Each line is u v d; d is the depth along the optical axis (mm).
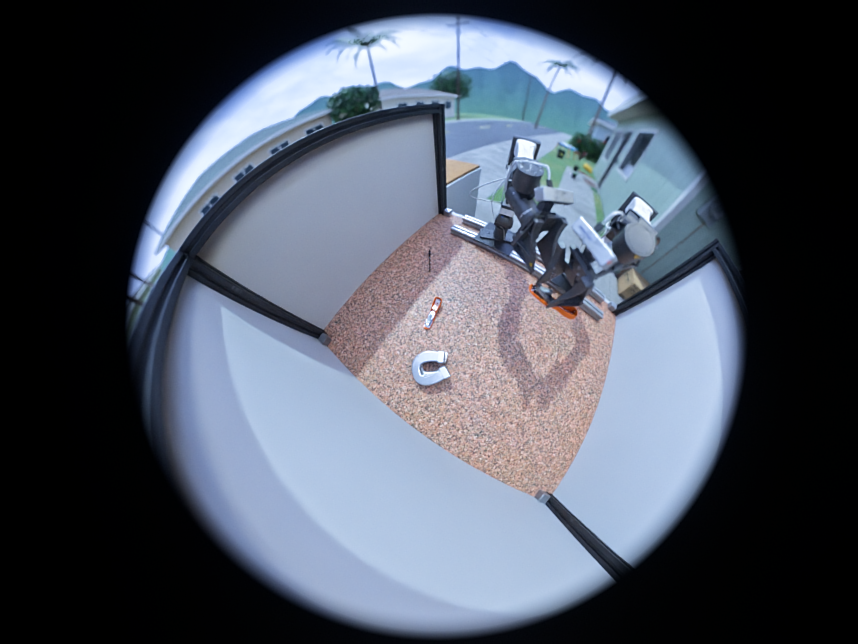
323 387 325
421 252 745
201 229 99
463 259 716
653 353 287
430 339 594
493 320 606
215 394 83
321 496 100
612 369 466
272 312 359
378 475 194
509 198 284
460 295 650
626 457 210
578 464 355
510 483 393
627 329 462
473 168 1028
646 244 107
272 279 334
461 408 506
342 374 486
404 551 83
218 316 156
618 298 1367
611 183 1845
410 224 733
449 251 737
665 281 270
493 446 451
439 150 491
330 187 325
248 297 265
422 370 539
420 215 747
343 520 88
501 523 185
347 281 619
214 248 151
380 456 246
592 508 188
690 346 148
